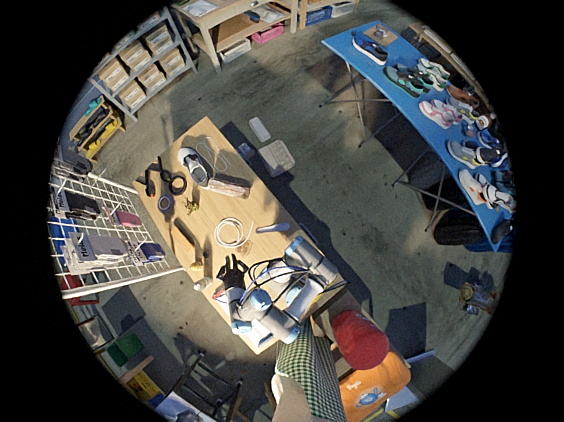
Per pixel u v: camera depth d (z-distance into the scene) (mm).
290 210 1762
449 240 1497
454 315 1620
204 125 1095
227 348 1607
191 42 1843
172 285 1676
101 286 461
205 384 1547
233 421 1482
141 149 1840
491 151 858
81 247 392
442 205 1491
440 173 1373
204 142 1082
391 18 2153
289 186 1787
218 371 1572
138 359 1561
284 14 1801
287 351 864
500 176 986
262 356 1599
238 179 1055
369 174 1804
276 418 475
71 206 448
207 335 1621
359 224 1747
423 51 2059
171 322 1630
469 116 1036
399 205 1769
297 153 1825
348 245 1725
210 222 1027
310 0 1843
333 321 1055
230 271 725
